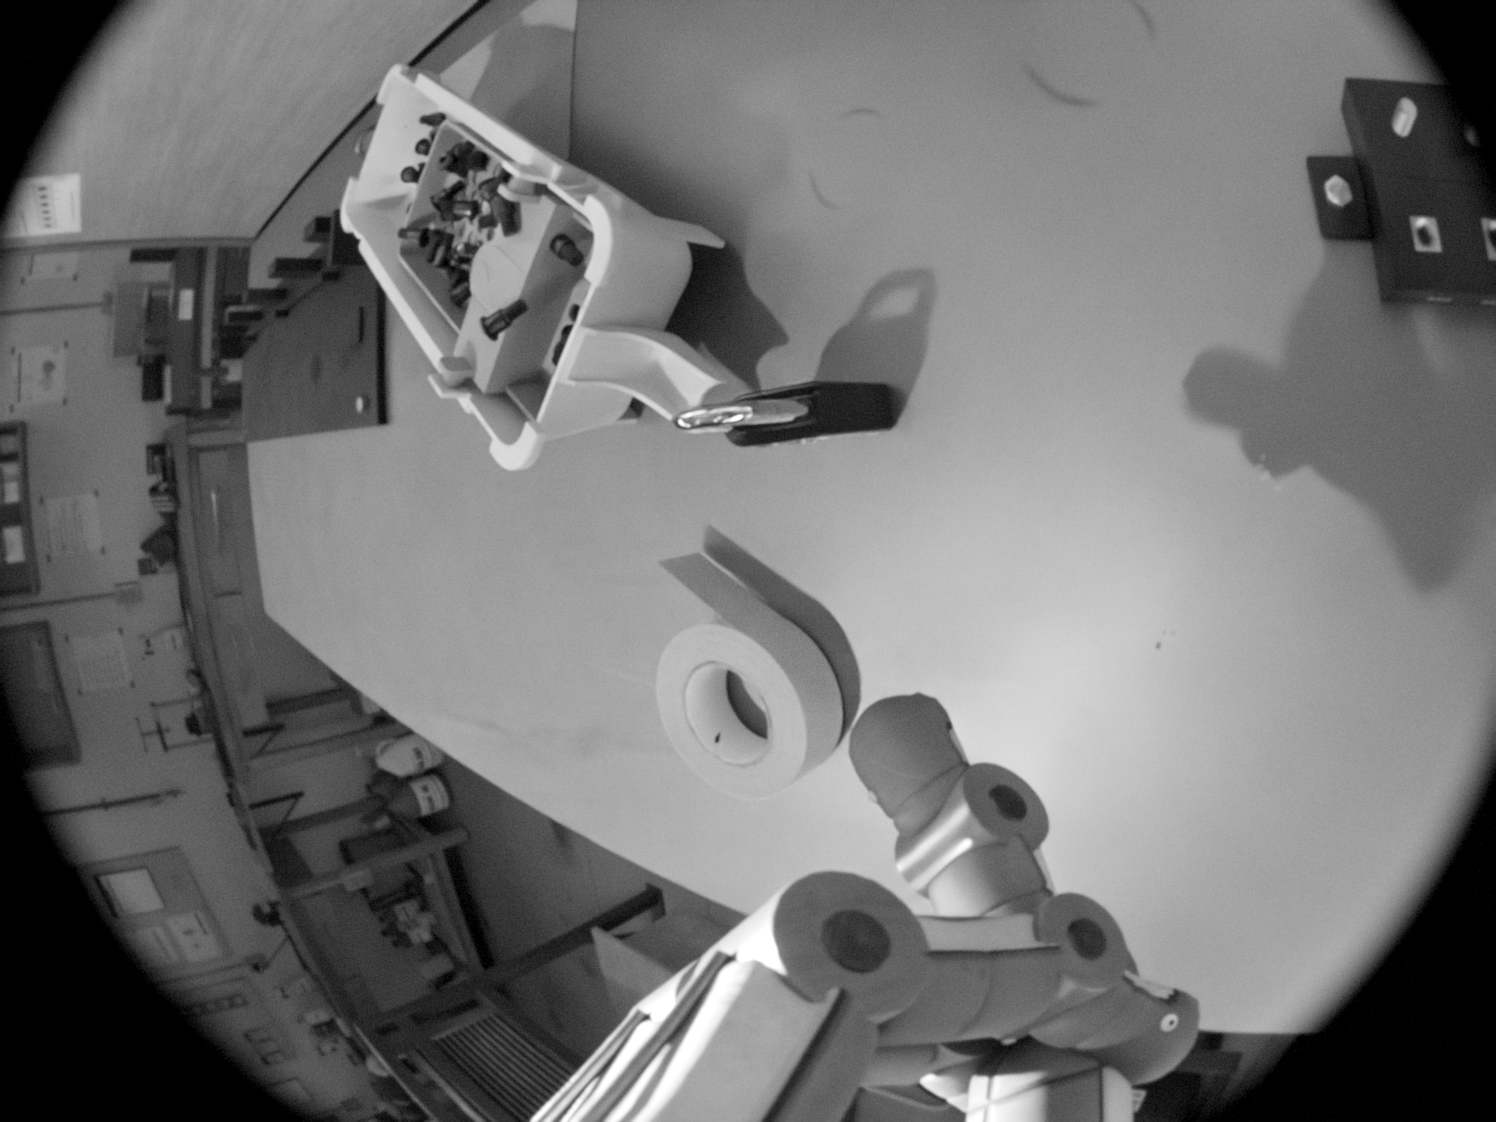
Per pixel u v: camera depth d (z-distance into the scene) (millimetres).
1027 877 87
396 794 2396
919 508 241
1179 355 182
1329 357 152
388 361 486
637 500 324
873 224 241
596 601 350
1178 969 179
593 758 368
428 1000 1199
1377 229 126
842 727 267
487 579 415
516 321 261
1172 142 173
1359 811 143
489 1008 1260
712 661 270
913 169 229
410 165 351
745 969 52
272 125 500
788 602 278
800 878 61
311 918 1897
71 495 1705
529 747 409
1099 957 63
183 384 1801
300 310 617
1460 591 125
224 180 586
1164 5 163
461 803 2510
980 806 98
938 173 223
